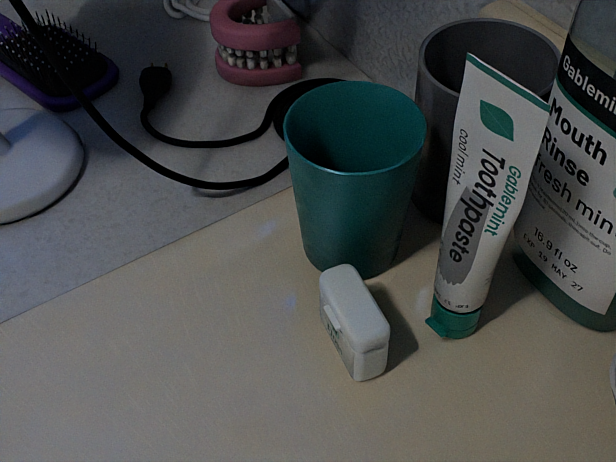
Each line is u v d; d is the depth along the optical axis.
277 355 0.418
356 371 0.394
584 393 0.398
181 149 0.630
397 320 0.431
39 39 0.429
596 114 0.338
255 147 0.630
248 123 0.649
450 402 0.397
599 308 0.403
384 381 0.406
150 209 0.587
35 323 0.432
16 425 0.394
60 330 0.431
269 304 0.440
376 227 0.408
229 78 0.680
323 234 0.418
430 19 0.578
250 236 0.473
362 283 0.394
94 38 0.736
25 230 0.576
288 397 0.401
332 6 0.696
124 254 0.558
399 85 0.657
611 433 0.383
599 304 0.401
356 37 0.684
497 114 0.314
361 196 0.383
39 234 0.573
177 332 0.429
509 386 0.402
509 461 0.375
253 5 0.687
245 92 0.677
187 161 0.621
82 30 0.745
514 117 0.307
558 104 0.361
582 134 0.351
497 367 0.410
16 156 0.598
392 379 0.406
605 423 0.387
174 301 0.443
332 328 0.405
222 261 0.462
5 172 0.588
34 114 0.638
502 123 0.314
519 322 0.428
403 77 0.646
